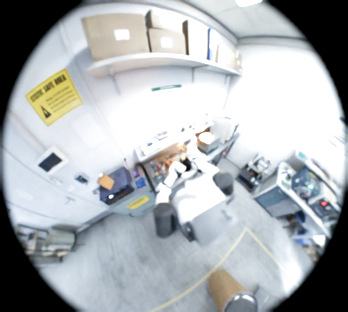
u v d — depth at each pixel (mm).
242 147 1636
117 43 216
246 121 1311
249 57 674
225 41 610
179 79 756
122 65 347
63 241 558
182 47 383
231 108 1454
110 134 692
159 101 804
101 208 1179
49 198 465
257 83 818
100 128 612
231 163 2047
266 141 1113
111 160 863
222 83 1118
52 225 561
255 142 1319
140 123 837
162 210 335
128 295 469
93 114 512
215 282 507
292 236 556
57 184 493
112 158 858
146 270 782
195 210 323
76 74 275
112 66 307
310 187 389
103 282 527
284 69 404
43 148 307
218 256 844
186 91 899
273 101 751
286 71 397
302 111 444
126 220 1345
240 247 849
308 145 489
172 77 706
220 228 244
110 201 706
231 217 252
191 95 975
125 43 236
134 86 584
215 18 340
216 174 473
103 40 171
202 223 275
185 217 309
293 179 687
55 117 309
